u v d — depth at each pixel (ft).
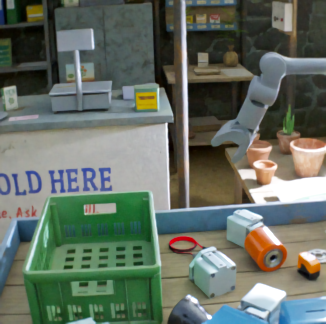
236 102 14.799
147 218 4.602
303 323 2.920
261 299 3.455
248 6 13.799
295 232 4.856
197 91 14.537
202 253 4.095
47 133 7.879
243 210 4.813
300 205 4.953
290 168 8.873
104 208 8.412
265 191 7.992
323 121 15.171
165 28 13.849
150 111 8.053
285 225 5.004
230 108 14.799
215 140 4.698
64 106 8.153
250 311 3.331
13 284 4.121
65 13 12.096
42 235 4.029
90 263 4.371
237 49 14.198
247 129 4.501
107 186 8.279
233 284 3.970
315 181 7.475
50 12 13.161
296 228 4.933
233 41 14.110
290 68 4.169
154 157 8.173
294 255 4.450
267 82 4.190
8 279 4.189
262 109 4.337
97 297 3.445
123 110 8.202
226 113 14.865
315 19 14.070
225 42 14.102
